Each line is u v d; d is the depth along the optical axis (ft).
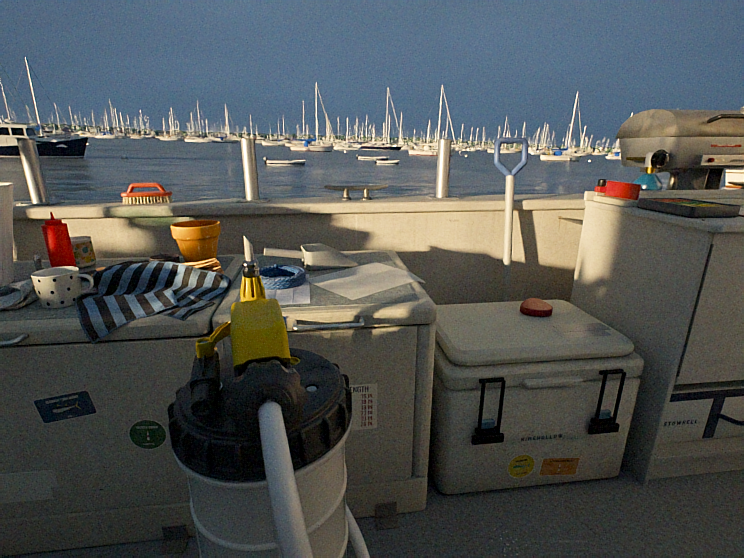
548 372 3.548
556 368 3.557
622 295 4.207
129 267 3.398
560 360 3.656
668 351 3.672
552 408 3.674
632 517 3.679
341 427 2.008
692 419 4.063
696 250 3.361
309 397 1.964
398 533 3.525
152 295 3.212
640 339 3.991
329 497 2.056
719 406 4.046
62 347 2.843
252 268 2.388
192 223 4.302
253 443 1.711
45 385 2.911
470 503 3.825
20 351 2.815
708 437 4.157
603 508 3.772
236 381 1.535
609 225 4.356
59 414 2.988
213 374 1.869
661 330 3.739
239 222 4.938
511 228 5.135
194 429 1.787
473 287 5.596
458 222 5.286
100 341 2.891
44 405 2.953
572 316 4.245
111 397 3.002
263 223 4.978
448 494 3.924
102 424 3.059
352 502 3.588
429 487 4.006
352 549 3.384
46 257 4.782
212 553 1.997
